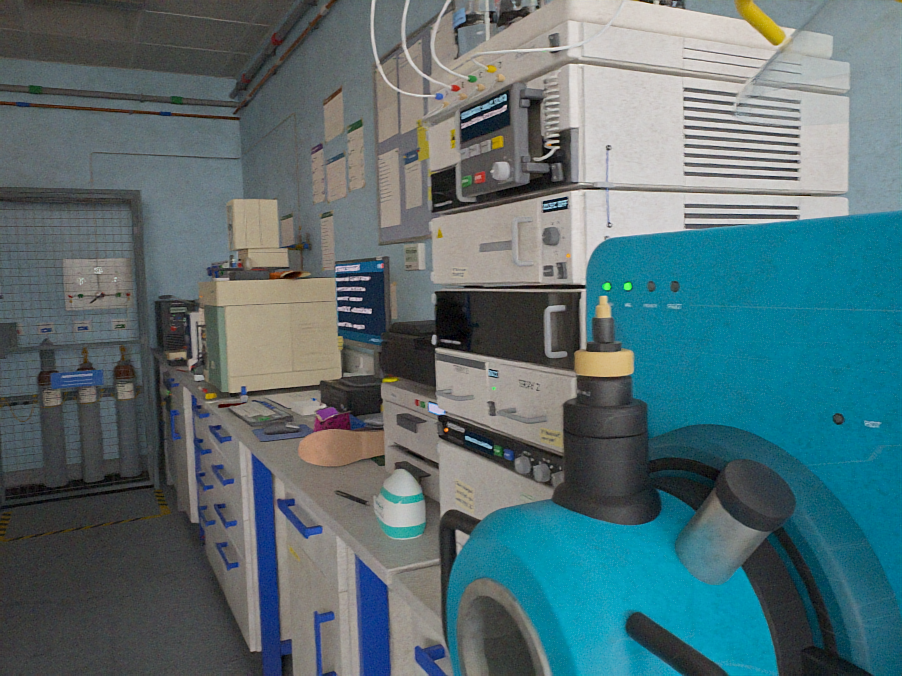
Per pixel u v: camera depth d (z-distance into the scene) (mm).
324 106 3713
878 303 377
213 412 2711
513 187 908
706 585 375
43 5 4011
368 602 1506
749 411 455
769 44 920
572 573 362
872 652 367
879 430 380
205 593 3243
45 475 5030
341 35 3421
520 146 834
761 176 929
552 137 828
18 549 3862
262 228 3176
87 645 2806
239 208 3128
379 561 1207
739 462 361
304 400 2782
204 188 5533
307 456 1784
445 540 524
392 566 1185
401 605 1575
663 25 843
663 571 373
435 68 2540
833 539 386
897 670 370
